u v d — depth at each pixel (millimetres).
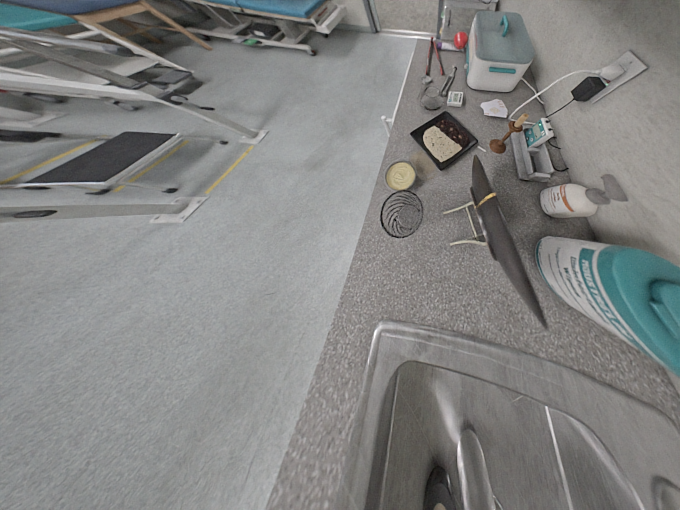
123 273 1116
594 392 325
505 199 477
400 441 397
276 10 1760
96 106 1729
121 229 1225
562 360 338
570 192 383
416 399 416
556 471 396
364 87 1976
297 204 1270
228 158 1467
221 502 801
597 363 341
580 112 509
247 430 849
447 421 406
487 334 345
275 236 1166
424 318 353
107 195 1333
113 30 2103
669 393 338
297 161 1455
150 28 2071
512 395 423
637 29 409
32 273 1148
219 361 932
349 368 326
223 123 1358
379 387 316
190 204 1276
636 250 268
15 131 1291
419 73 779
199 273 1090
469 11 1225
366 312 356
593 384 329
